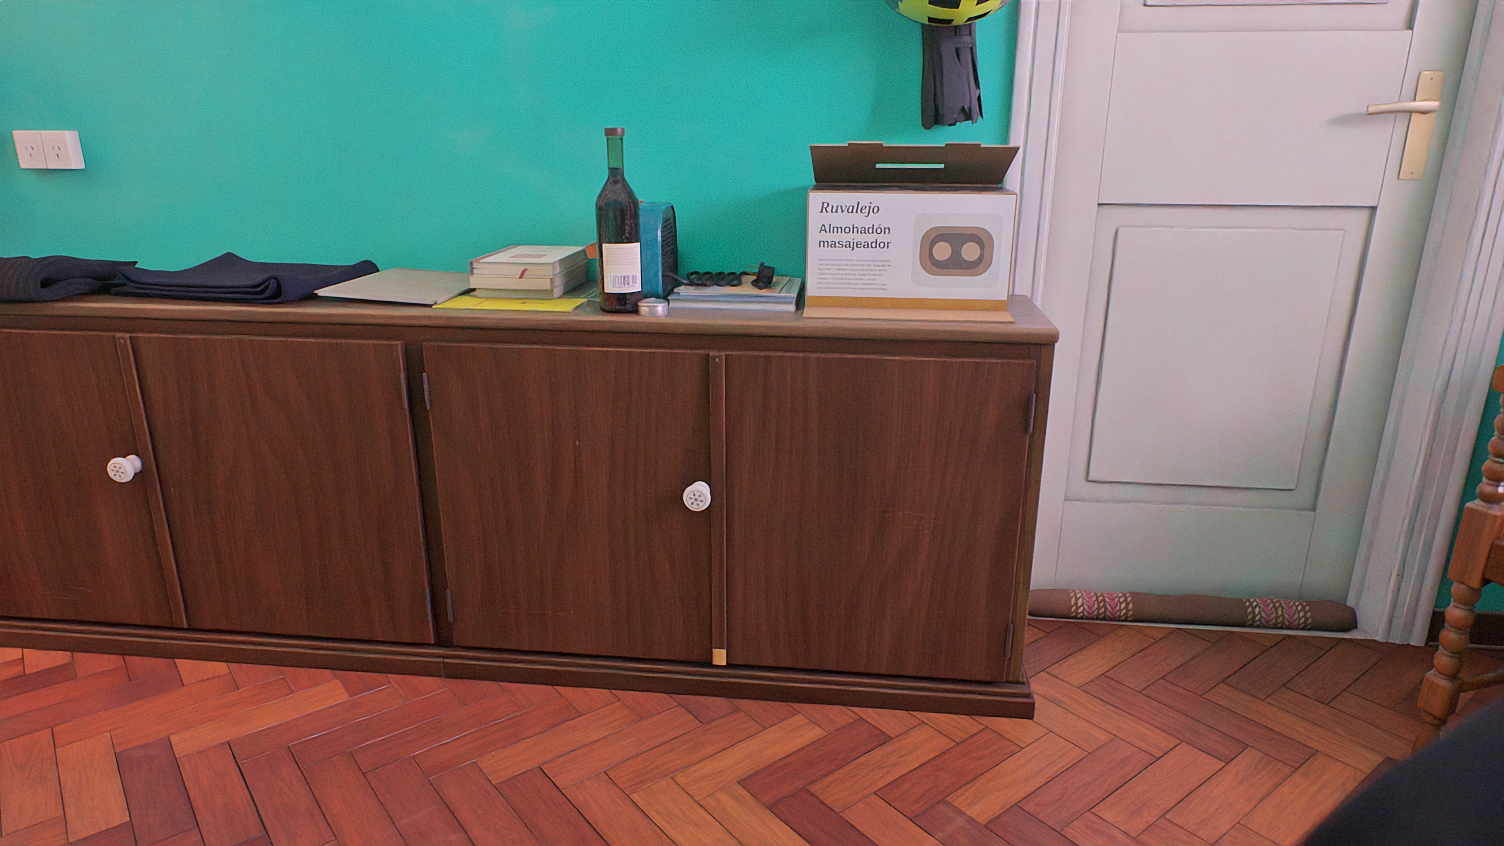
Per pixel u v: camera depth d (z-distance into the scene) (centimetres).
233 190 195.1
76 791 150.0
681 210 185.5
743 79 176.8
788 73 175.5
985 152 158.3
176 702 173.0
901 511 160.5
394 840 139.9
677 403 159.4
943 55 163.1
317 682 179.2
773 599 168.5
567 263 177.5
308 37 183.9
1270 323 189.9
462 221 191.4
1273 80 176.1
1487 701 174.6
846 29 172.1
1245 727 166.8
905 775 154.1
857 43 172.6
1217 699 174.8
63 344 169.7
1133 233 187.7
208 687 177.6
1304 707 172.6
